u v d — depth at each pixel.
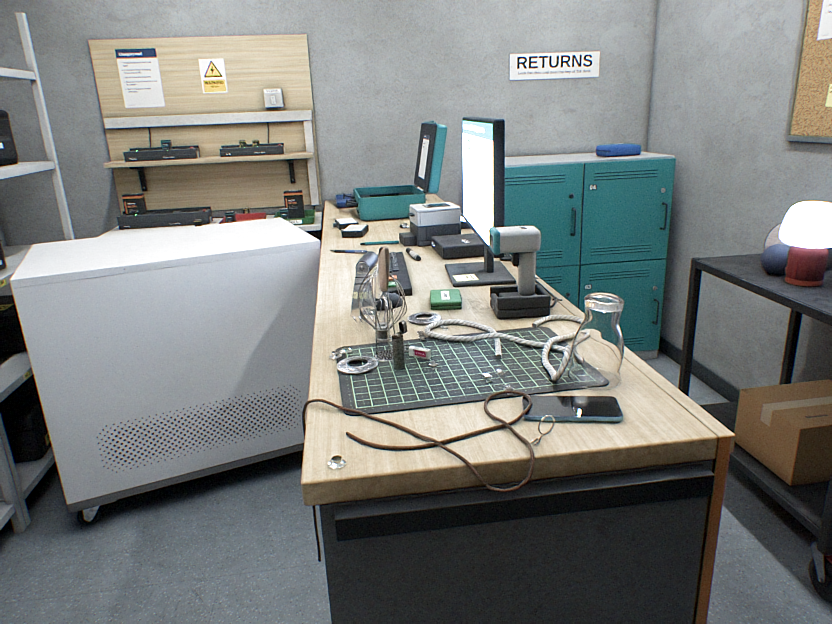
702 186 2.984
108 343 2.009
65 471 2.057
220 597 1.836
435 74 3.213
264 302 2.200
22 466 2.358
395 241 2.163
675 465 0.862
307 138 3.190
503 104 3.307
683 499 0.882
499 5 3.153
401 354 1.108
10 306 2.547
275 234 2.370
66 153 3.087
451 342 1.231
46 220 3.170
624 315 3.273
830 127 2.169
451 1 3.117
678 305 3.286
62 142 3.070
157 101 3.061
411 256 1.976
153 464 2.181
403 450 0.854
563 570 0.892
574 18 3.223
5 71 2.298
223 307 2.141
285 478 2.422
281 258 2.184
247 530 2.128
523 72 3.266
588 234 3.106
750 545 1.959
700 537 0.908
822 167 2.237
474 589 0.880
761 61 2.508
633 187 3.062
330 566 0.834
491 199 1.422
